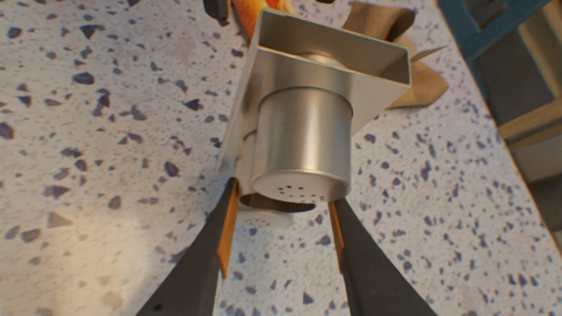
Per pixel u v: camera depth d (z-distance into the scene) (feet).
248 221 0.674
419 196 1.277
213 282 0.408
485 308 1.216
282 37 0.451
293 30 0.437
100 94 0.906
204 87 1.049
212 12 0.398
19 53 0.857
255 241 0.942
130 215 0.831
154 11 1.071
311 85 0.443
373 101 0.467
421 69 1.314
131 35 1.007
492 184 1.494
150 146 0.912
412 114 1.434
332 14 1.446
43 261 0.728
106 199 0.821
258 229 0.958
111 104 0.908
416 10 1.748
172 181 0.904
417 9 1.756
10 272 0.699
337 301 0.982
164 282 0.398
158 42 1.037
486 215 1.402
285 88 0.457
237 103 0.507
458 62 1.741
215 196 0.939
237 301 0.865
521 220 1.489
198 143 0.974
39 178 0.779
